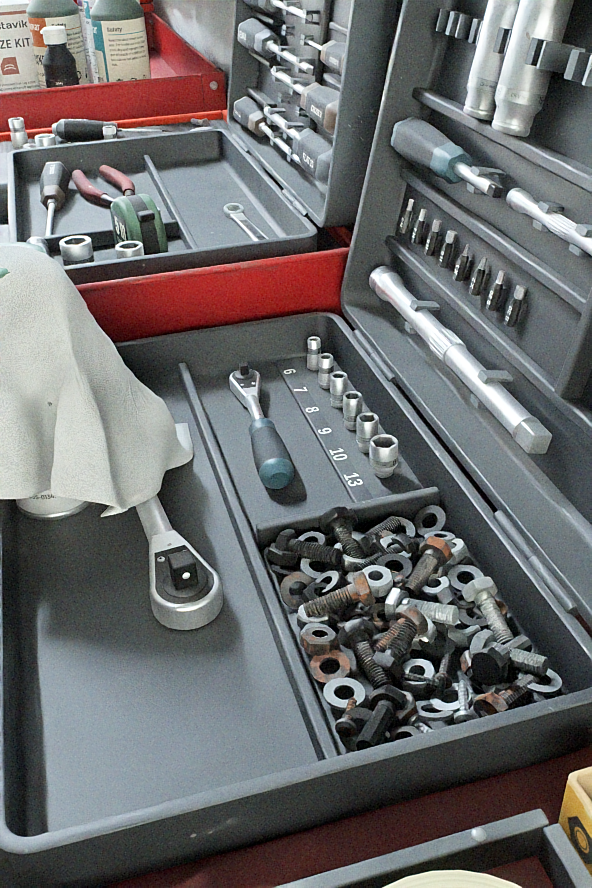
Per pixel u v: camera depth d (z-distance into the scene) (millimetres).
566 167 465
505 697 410
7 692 405
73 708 432
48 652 464
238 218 931
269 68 1054
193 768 401
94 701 435
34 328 488
